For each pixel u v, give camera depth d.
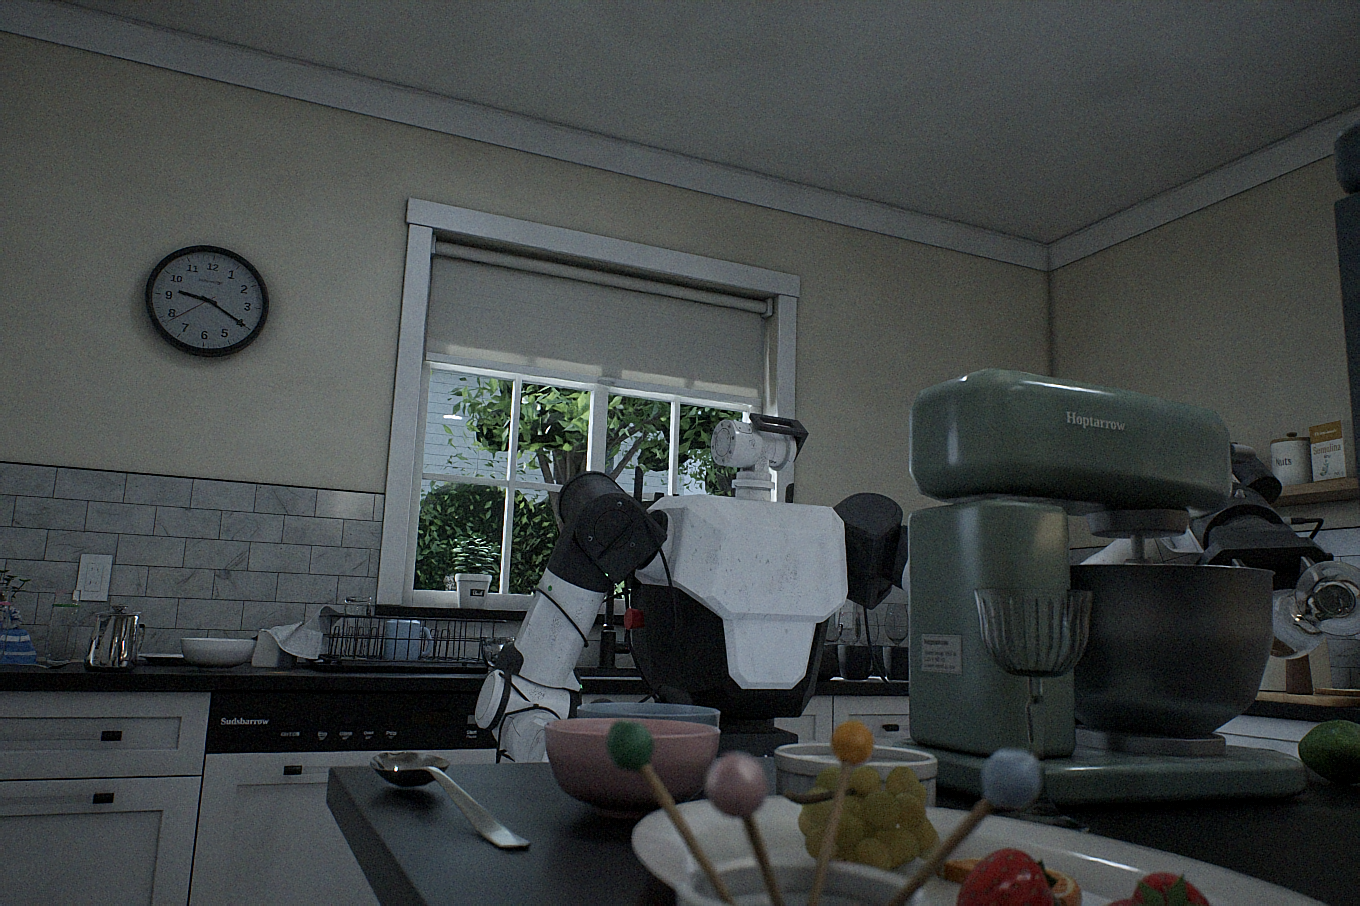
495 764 0.872
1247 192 3.244
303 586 2.689
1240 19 2.503
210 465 2.645
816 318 3.524
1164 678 0.808
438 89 2.963
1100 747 0.855
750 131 3.148
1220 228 3.322
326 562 2.722
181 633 2.552
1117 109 2.944
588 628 1.351
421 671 2.340
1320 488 2.722
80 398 2.542
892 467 3.565
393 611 2.754
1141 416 0.849
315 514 2.728
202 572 2.593
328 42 2.740
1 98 2.568
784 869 0.269
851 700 2.646
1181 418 0.878
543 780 0.792
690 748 0.634
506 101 3.018
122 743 1.955
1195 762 0.775
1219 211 3.333
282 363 2.758
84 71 2.659
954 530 0.808
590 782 0.627
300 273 2.814
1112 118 2.996
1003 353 3.865
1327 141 2.991
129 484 2.553
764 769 0.899
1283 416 3.052
